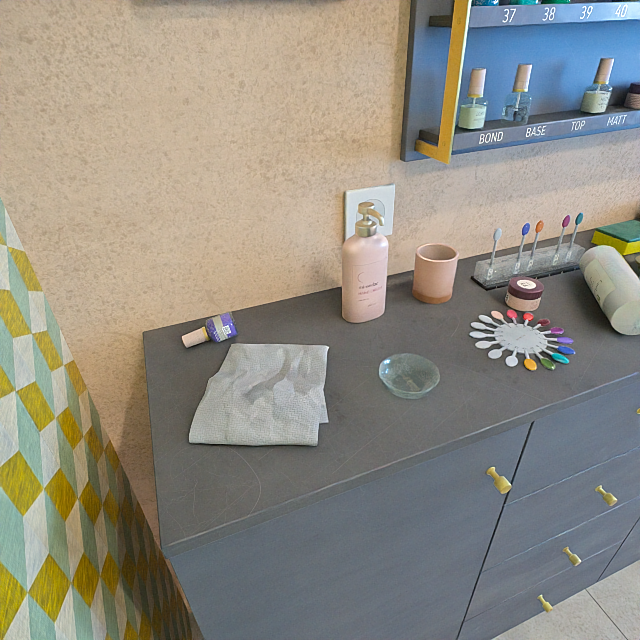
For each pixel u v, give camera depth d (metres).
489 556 0.697
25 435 0.413
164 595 0.861
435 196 0.721
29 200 0.512
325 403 0.515
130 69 0.483
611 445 0.644
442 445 0.463
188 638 1.008
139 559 0.732
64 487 0.479
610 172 0.842
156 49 0.482
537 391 0.522
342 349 0.599
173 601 0.937
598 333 0.611
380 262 0.607
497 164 0.733
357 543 0.514
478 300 0.690
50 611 0.377
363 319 0.647
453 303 0.685
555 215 0.847
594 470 0.671
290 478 0.434
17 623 0.322
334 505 0.453
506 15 0.506
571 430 0.568
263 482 0.431
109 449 0.712
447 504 0.547
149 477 0.812
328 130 0.599
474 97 0.588
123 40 0.468
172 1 0.466
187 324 0.660
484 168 0.728
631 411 0.607
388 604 0.646
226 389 0.504
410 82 0.591
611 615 1.074
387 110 0.615
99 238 0.563
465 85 0.621
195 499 0.418
